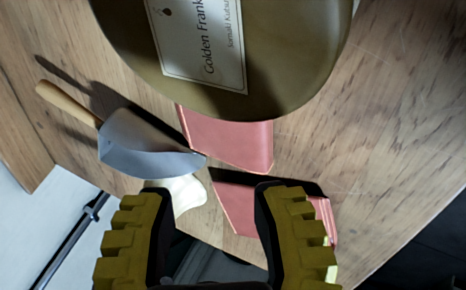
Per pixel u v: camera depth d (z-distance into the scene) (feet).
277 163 0.961
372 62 0.610
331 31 0.328
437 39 0.518
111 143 1.127
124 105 1.093
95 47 0.938
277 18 0.346
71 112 1.054
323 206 0.933
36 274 2.129
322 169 0.895
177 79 0.485
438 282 6.435
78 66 1.048
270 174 1.014
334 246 1.102
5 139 1.481
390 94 0.641
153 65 0.485
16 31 1.065
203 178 1.209
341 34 0.331
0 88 1.355
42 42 1.041
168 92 0.514
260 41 0.377
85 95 1.161
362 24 0.566
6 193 1.675
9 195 1.701
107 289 0.344
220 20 0.377
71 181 2.202
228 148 0.899
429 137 0.667
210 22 0.385
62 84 1.180
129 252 0.372
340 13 0.314
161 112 1.028
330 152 0.836
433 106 0.612
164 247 0.440
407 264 6.436
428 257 5.951
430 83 0.582
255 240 1.403
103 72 1.011
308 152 0.871
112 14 0.443
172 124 1.049
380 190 0.852
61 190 2.130
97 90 1.101
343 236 1.090
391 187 0.826
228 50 0.404
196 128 0.909
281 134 0.867
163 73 0.486
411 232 0.919
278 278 0.344
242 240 1.461
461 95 0.566
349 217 0.998
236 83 0.438
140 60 0.489
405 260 6.361
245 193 1.056
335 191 0.938
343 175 0.875
